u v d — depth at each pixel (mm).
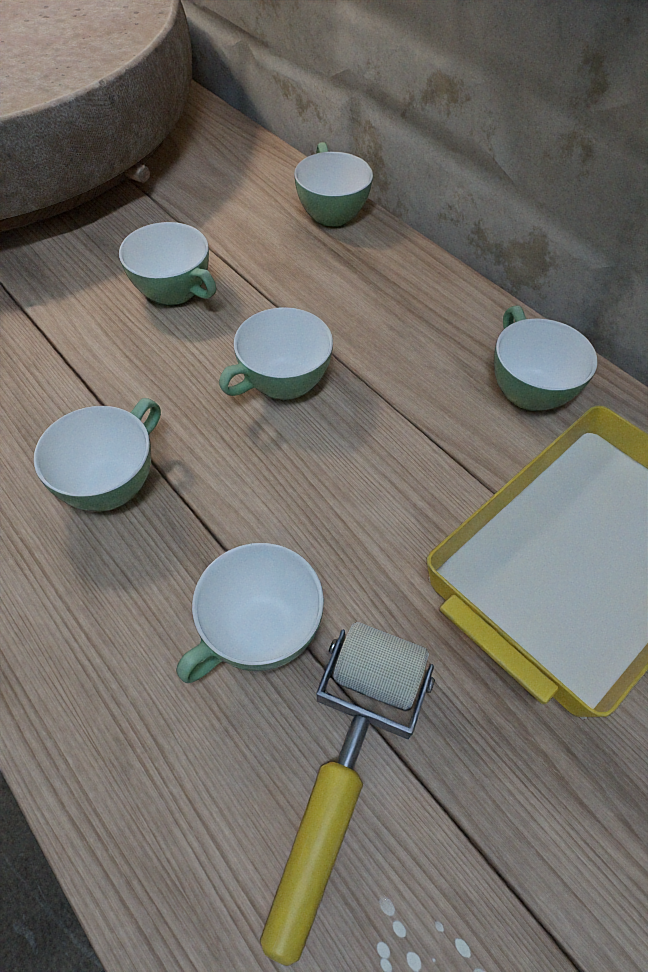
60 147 697
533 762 465
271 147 922
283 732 474
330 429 635
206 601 492
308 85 881
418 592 539
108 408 571
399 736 474
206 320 719
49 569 545
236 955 400
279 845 433
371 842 435
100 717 478
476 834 439
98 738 470
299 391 621
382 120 812
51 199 735
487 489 600
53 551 555
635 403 660
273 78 930
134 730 473
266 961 398
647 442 588
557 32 587
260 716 480
